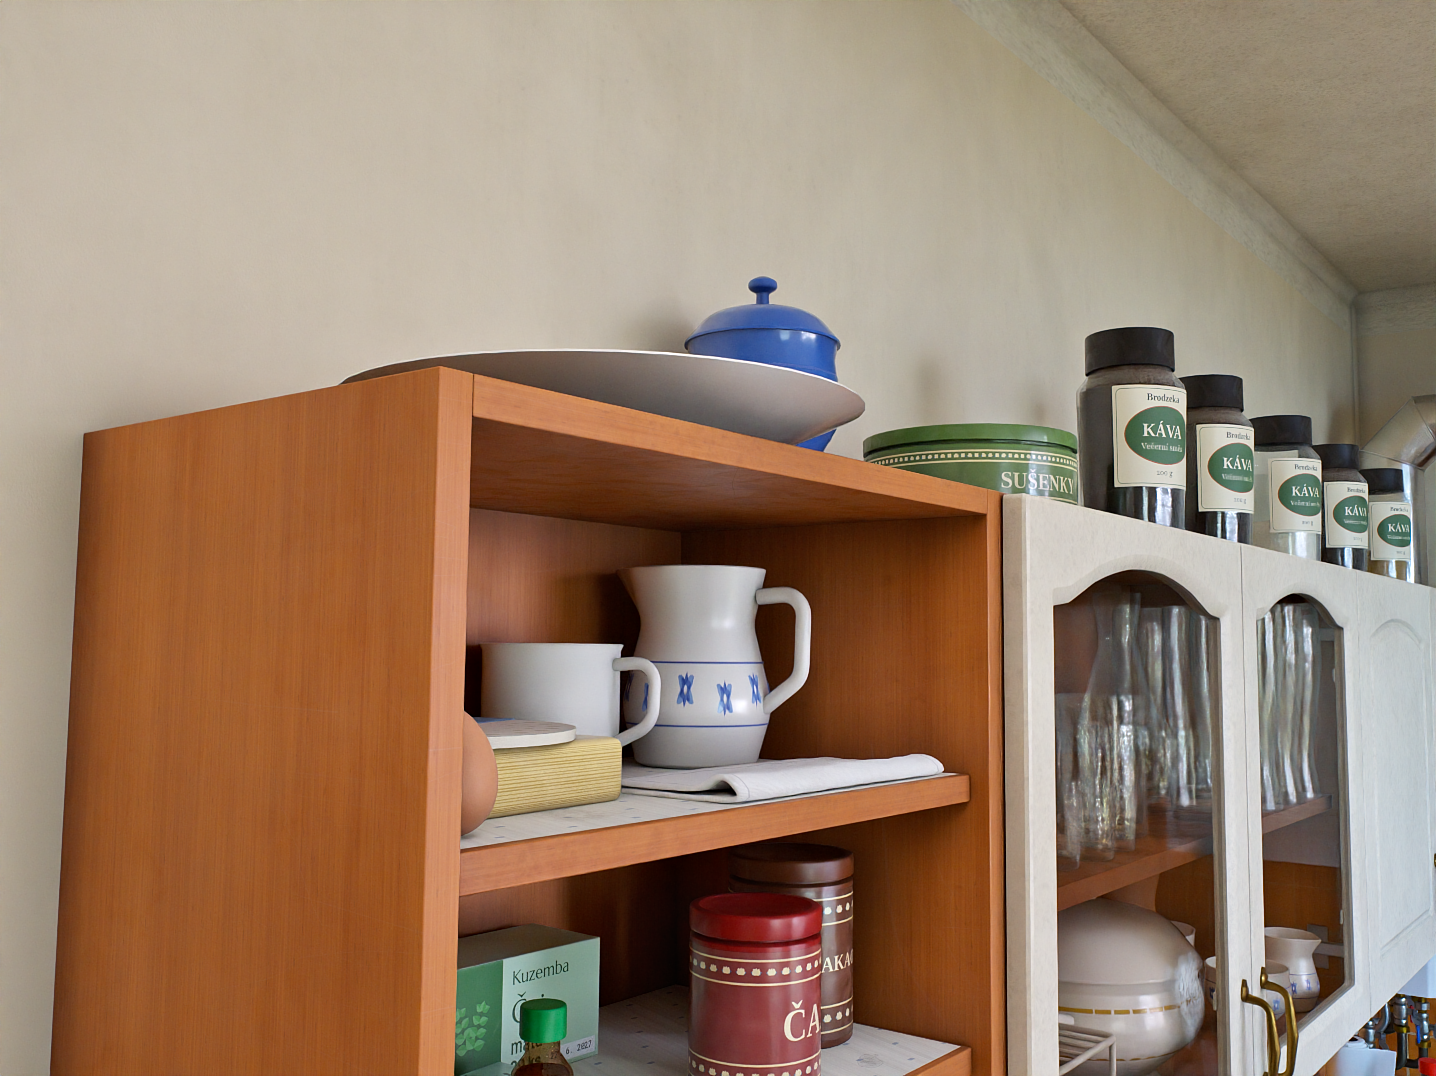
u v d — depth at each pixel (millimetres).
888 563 938
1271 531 1749
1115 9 1736
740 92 1181
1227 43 1829
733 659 902
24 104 677
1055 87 1756
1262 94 1996
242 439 599
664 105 1093
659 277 1078
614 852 603
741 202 1174
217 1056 574
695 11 1133
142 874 624
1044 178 1713
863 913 928
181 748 611
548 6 989
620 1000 974
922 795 832
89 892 653
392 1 871
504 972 787
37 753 667
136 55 726
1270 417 1768
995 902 875
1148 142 2039
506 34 952
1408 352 3047
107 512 671
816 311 1263
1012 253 1624
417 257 877
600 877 966
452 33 911
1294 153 2232
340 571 546
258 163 784
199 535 615
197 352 747
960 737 892
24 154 675
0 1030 646
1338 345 3000
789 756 978
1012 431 1087
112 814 645
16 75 674
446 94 904
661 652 902
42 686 670
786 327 985
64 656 680
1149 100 2013
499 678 814
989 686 883
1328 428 2885
